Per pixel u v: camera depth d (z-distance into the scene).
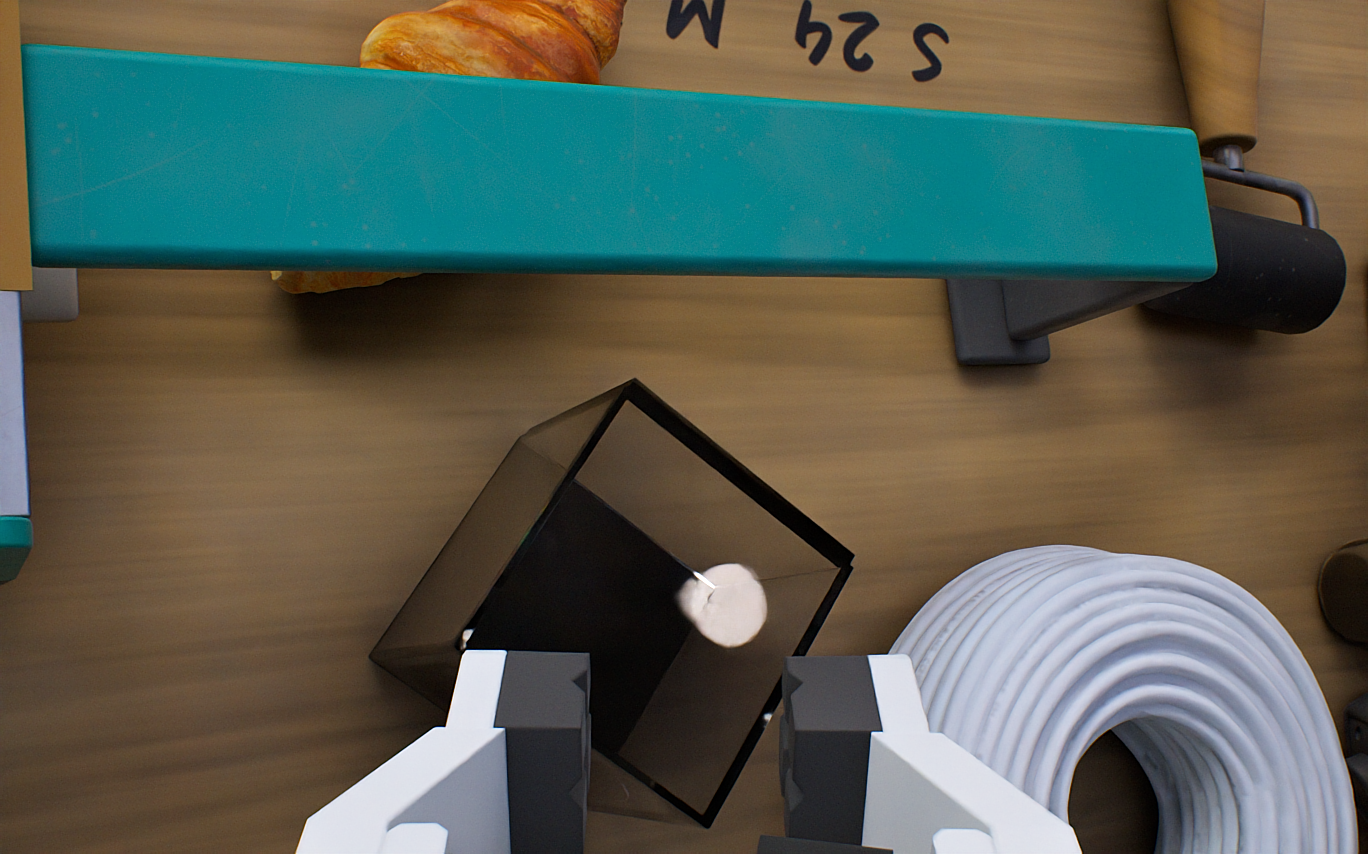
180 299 0.395
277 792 0.385
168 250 0.304
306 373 0.406
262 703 0.387
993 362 0.502
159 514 0.384
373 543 0.406
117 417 0.383
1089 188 0.415
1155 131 0.431
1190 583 0.458
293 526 0.398
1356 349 0.588
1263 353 0.565
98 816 0.366
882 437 0.484
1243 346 0.562
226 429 0.394
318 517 0.401
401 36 0.401
